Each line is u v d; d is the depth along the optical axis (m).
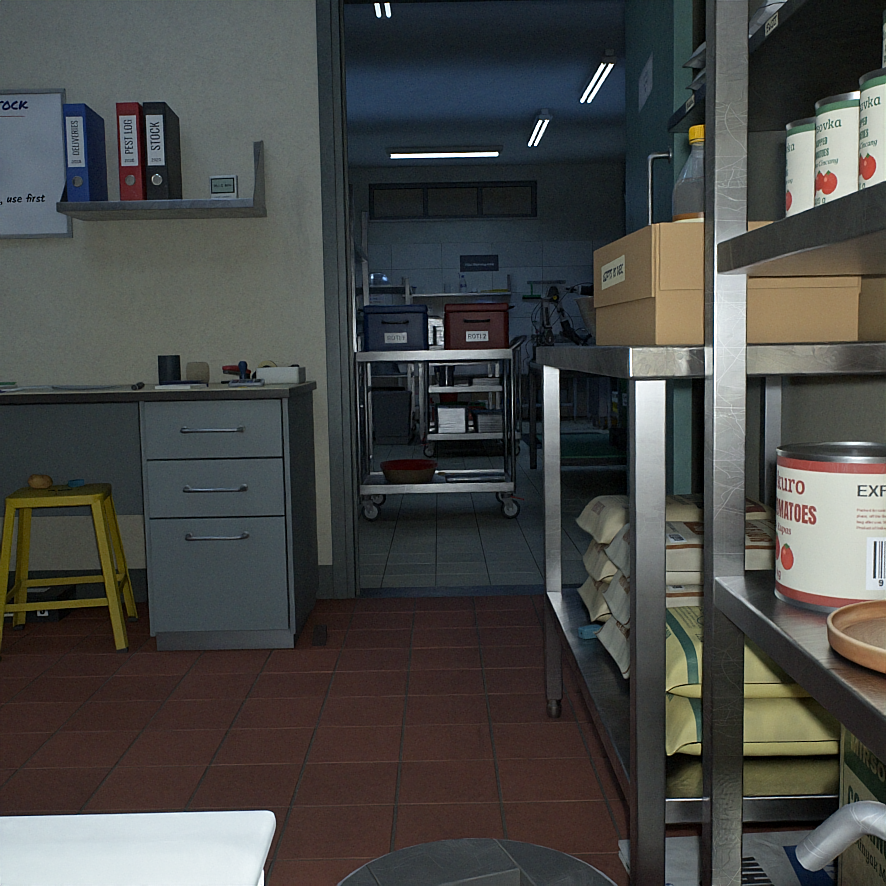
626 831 1.782
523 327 12.063
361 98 8.582
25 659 2.863
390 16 6.198
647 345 1.184
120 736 2.272
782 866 1.571
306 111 3.346
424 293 11.937
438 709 2.404
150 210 3.152
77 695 2.552
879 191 0.687
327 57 3.318
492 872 0.885
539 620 3.174
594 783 1.980
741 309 1.099
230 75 3.334
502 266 11.996
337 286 3.388
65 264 3.390
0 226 3.365
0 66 3.329
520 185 11.982
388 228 11.950
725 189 1.087
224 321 3.409
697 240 1.240
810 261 0.933
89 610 3.400
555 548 2.289
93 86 3.336
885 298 1.346
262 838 0.377
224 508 2.842
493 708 2.403
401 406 9.015
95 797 1.961
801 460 0.978
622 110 9.212
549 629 2.306
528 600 3.418
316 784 2.001
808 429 2.185
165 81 3.335
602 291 1.534
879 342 1.181
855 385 1.933
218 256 3.389
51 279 3.394
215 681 2.640
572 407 12.154
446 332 5.006
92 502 2.900
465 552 4.244
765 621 0.952
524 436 9.535
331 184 3.356
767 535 1.707
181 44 3.325
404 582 3.718
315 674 2.682
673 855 1.612
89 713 2.422
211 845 0.371
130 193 3.136
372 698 2.489
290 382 3.099
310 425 3.313
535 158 11.491
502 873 0.886
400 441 9.067
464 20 6.586
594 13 6.496
